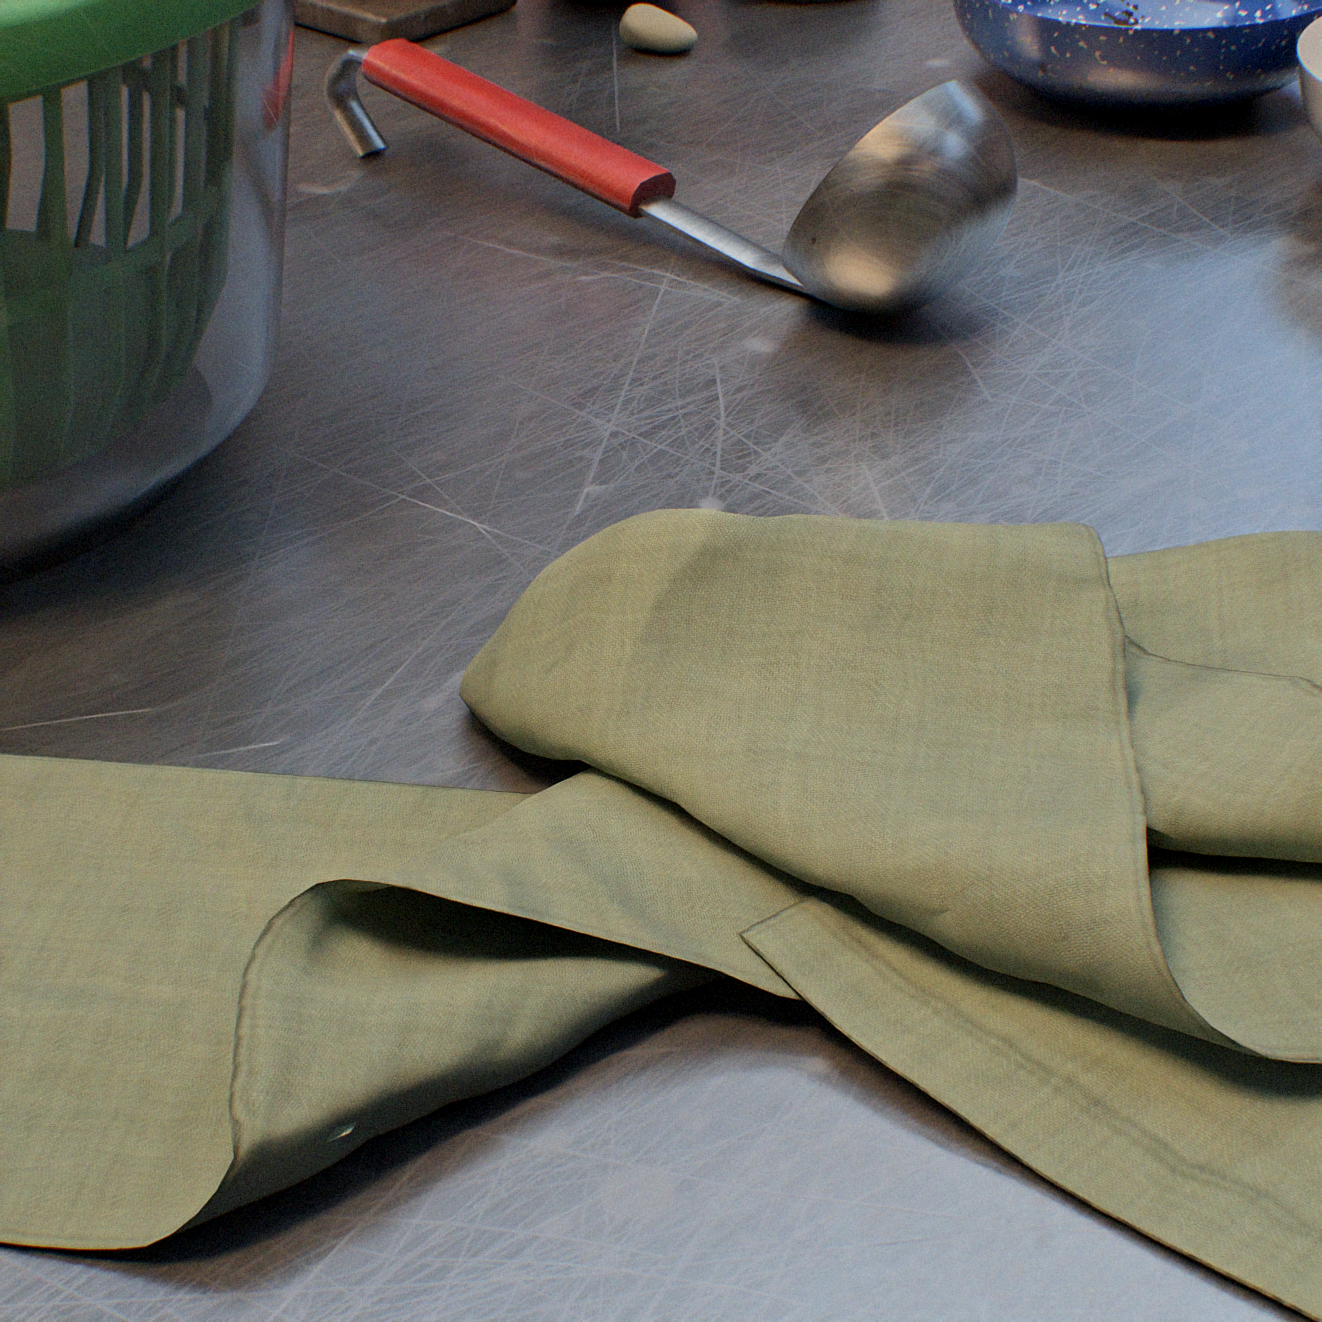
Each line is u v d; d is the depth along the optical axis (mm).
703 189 859
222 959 518
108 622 633
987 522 665
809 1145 472
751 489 683
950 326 765
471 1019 474
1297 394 722
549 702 547
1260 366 738
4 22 546
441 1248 453
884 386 732
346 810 560
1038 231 823
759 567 548
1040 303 777
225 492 688
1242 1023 475
